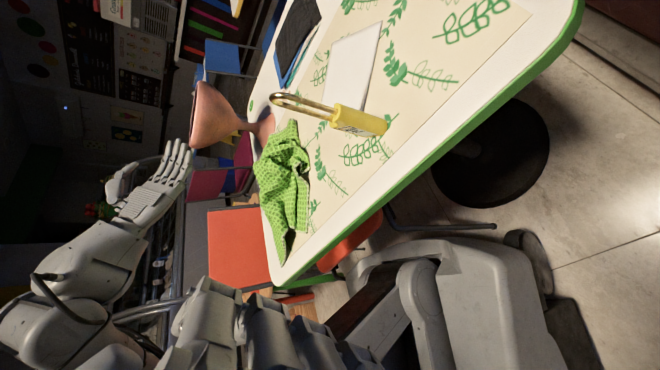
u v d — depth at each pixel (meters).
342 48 0.392
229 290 0.087
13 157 5.014
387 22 0.320
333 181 0.381
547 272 0.708
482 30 0.221
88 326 0.361
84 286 0.365
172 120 6.177
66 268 0.349
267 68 0.693
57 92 4.909
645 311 0.598
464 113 0.228
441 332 0.594
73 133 5.490
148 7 2.565
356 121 0.274
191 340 0.055
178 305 2.682
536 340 0.528
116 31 4.472
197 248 3.137
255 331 0.079
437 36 0.258
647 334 0.592
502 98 0.213
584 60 0.731
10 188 4.998
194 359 0.055
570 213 0.722
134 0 2.492
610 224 0.658
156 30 2.739
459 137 0.243
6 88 4.522
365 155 0.328
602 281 0.659
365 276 0.725
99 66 4.795
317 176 0.420
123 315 2.556
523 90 0.848
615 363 0.627
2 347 0.340
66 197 6.509
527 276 0.565
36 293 0.340
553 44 0.182
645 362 0.591
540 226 0.775
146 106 5.711
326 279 1.424
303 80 0.500
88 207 3.253
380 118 0.298
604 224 0.666
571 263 0.711
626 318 0.620
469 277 0.563
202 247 3.176
